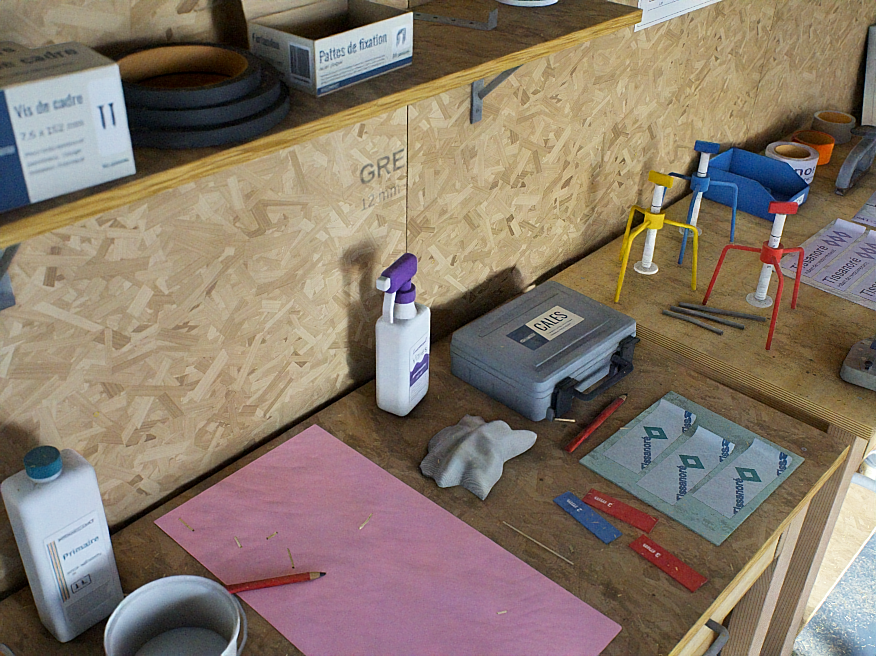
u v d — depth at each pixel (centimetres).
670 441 138.9
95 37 95.0
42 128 73.1
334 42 95.7
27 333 102.5
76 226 101.8
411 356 136.9
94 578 105.8
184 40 102.7
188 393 123.9
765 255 159.0
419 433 139.7
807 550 164.0
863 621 213.2
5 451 106.4
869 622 213.0
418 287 152.7
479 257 162.5
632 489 130.2
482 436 133.0
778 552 143.6
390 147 134.4
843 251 189.5
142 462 122.6
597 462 134.7
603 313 154.9
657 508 127.4
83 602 106.0
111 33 96.1
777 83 229.9
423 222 146.9
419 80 101.9
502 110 150.8
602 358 148.8
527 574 117.4
